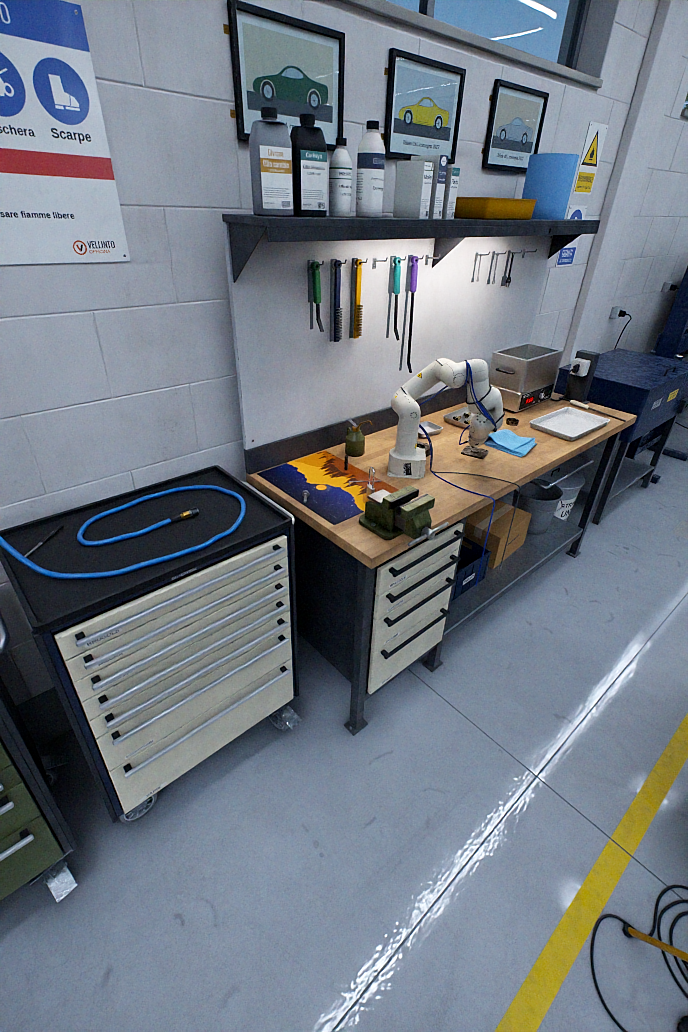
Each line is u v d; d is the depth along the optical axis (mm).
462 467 1968
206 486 1611
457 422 2321
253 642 1516
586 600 2663
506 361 2430
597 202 2850
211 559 1313
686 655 2357
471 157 2066
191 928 1423
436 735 1955
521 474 1932
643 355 3462
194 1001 1299
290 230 1332
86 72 1163
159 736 1459
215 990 1317
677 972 1383
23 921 1429
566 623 2509
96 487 1588
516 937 1431
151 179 1338
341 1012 1290
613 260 3146
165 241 1422
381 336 2023
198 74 1312
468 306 2319
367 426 2186
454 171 1702
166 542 1364
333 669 2212
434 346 2275
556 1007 1313
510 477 1907
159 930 1418
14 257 1212
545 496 2913
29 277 1251
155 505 1526
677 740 1976
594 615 2566
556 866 1585
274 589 1527
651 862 1607
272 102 1452
